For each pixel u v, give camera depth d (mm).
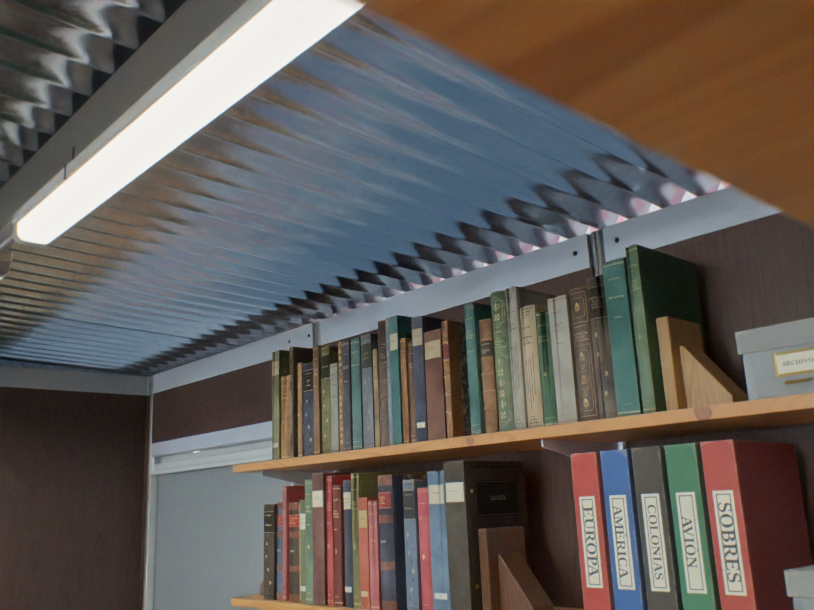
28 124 1219
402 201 1525
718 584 1121
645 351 1291
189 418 2897
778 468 1227
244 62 812
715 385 1252
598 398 1346
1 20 984
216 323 2477
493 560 1494
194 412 2875
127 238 1701
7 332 2502
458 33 129
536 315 1471
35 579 2778
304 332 2422
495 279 1867
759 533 1133
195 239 1718
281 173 1420
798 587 1056
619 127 164
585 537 1291
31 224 1249
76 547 2891
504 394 1502
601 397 1336
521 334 1506
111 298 2189
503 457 1779
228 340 2672
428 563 1563
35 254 1790
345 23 1036
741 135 170
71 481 2927
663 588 1180
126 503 3044
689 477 1174
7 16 985
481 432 1530
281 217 1600
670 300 1371
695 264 1496
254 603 1950
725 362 1427
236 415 2656
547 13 125
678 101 154
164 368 3077
